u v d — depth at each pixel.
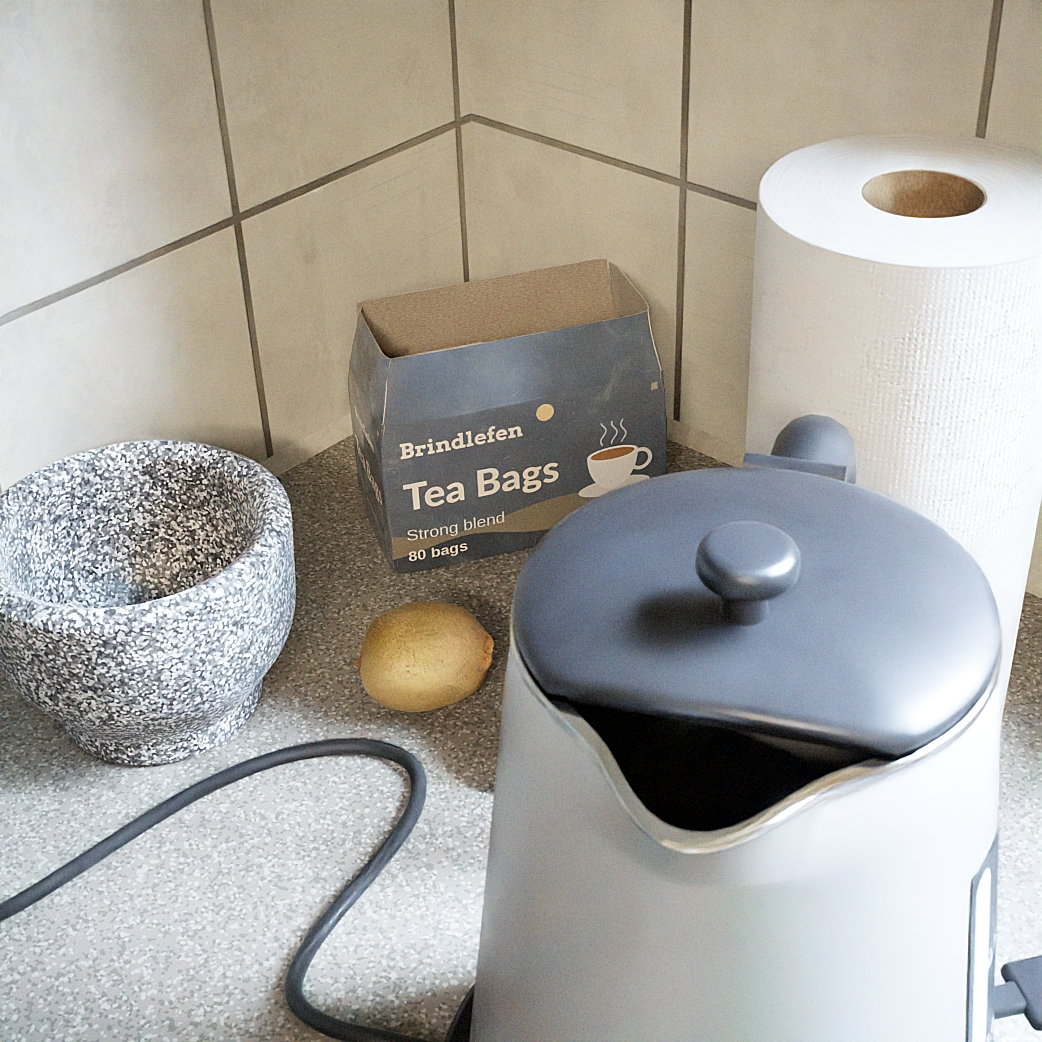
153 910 0.614
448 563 0.781
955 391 0.544
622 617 0.391
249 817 0.652
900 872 0.379
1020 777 0.656
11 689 0.720
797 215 0.553
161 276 0.756
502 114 0.856
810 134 0.731
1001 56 0.652
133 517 0.715
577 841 0.389
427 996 0.577
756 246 0.574
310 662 0.728
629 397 0.762
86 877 0.628
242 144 0.763
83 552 0.711
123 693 0.627
